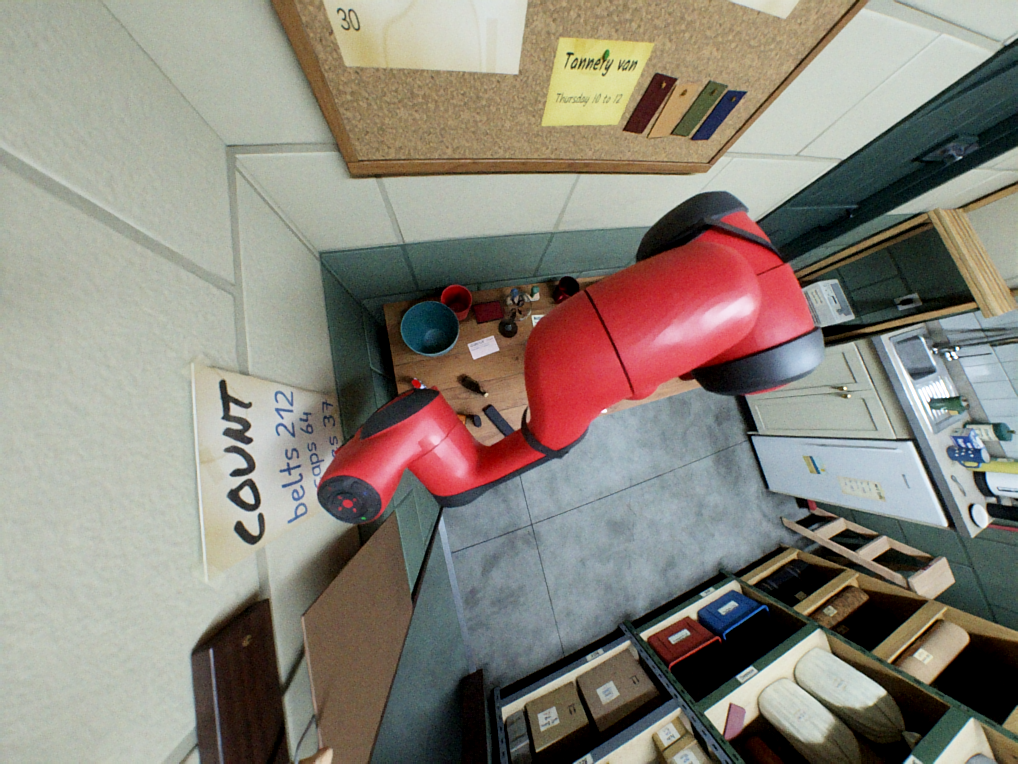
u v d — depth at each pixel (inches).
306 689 10.58
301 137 13.54
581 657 58.76
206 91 10.91
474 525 60.02
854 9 13.08
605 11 11.33
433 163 16.19
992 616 53.42
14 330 5.26
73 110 6.93
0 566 4.53
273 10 9.37
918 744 31.92
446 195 19.57
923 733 38.51
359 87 11.85
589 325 6.83
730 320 5.89
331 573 14.13
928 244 52.40
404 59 11.30
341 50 10.52
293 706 9.78
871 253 59.80
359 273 25.82
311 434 15.14
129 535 6.40
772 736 42.69
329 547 14.53
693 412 78.79
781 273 7.45
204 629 7.55
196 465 8.46
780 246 54.71
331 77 11.26
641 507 69.21
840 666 43.66
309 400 15.71
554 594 60.42
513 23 11.03
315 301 19.37
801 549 77.15
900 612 53.77
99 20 8.00
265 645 8.70
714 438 78.52
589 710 47.82
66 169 6.57
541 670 56.57
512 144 16.45
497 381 33.43
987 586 53.37
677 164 21.01
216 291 10.69
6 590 4.53
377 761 47.62
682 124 17.65
